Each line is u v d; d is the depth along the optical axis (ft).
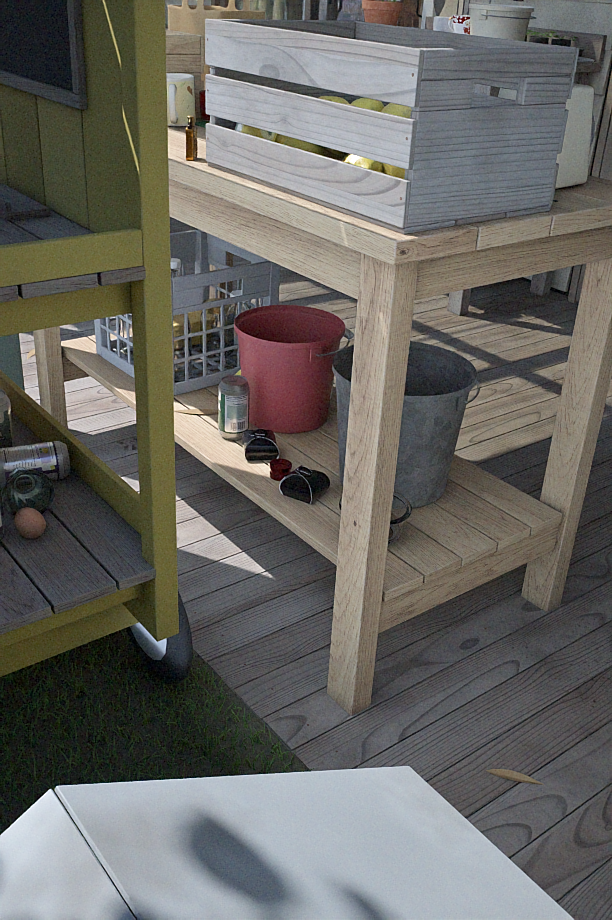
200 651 5.652
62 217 4.386
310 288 12.074
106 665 5.511
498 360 10.160
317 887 2.027
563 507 5.813
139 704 5.239
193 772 4.800
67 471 5.123
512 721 5.258
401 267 4.008
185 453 7.891
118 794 2.018
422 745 5.060
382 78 3.762
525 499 5.923
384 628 5.140
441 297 12.019
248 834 2.100
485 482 6.094
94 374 7.366
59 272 3.556
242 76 4.844
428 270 4.179
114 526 4.802
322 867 2.110
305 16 15.268
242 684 5.420
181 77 6.140
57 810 1.898
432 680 5.528
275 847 2.100
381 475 4.508
